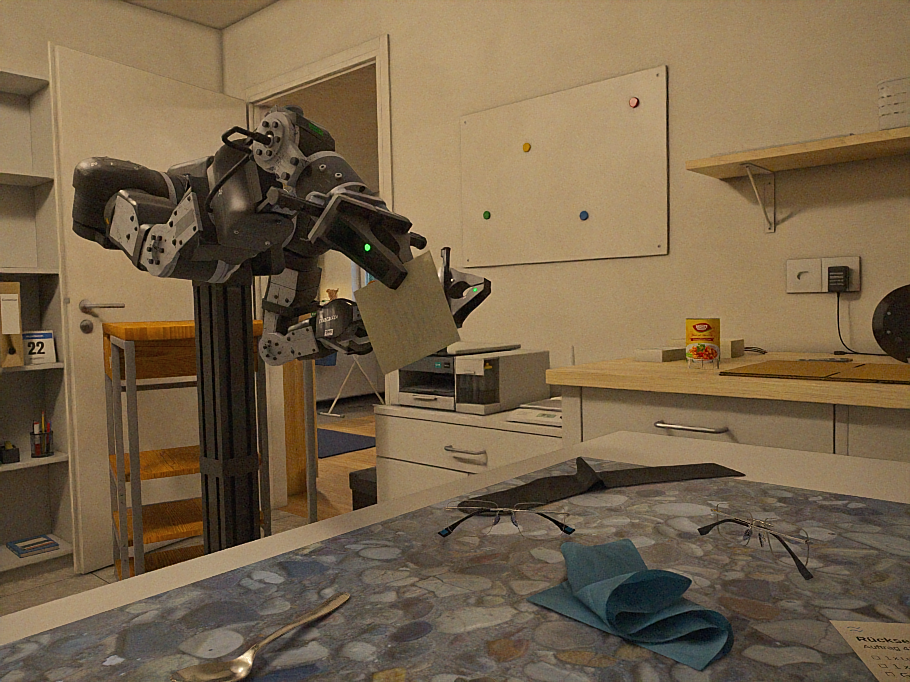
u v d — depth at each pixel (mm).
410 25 2777
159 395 3082
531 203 2429
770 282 1936
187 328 1939
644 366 1586
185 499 2917
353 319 1136
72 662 511
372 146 6430
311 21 3179
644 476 1000
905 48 1703
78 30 3157
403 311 580
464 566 680
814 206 1854
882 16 1731
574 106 2298
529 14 2408
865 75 1761
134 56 3342
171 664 505
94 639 546
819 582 623
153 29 3407
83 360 2788
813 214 1856
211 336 1046
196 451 2791
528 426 1917
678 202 2096
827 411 1224
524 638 532
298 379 3942
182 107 3174
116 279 2906
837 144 1613
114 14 3271
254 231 711
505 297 2539
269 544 758
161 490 3093
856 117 1779
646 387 1410
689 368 1518
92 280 2818
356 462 4708
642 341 2196
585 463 990
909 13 1694
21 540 2947
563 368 1583
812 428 1242
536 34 2394
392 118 2871
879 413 1174
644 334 2191
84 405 2792
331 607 587
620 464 1086
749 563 671
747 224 1969
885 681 460
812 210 1857
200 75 3588
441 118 2696
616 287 2245
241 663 494
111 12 3261
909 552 690
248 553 732
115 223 870
